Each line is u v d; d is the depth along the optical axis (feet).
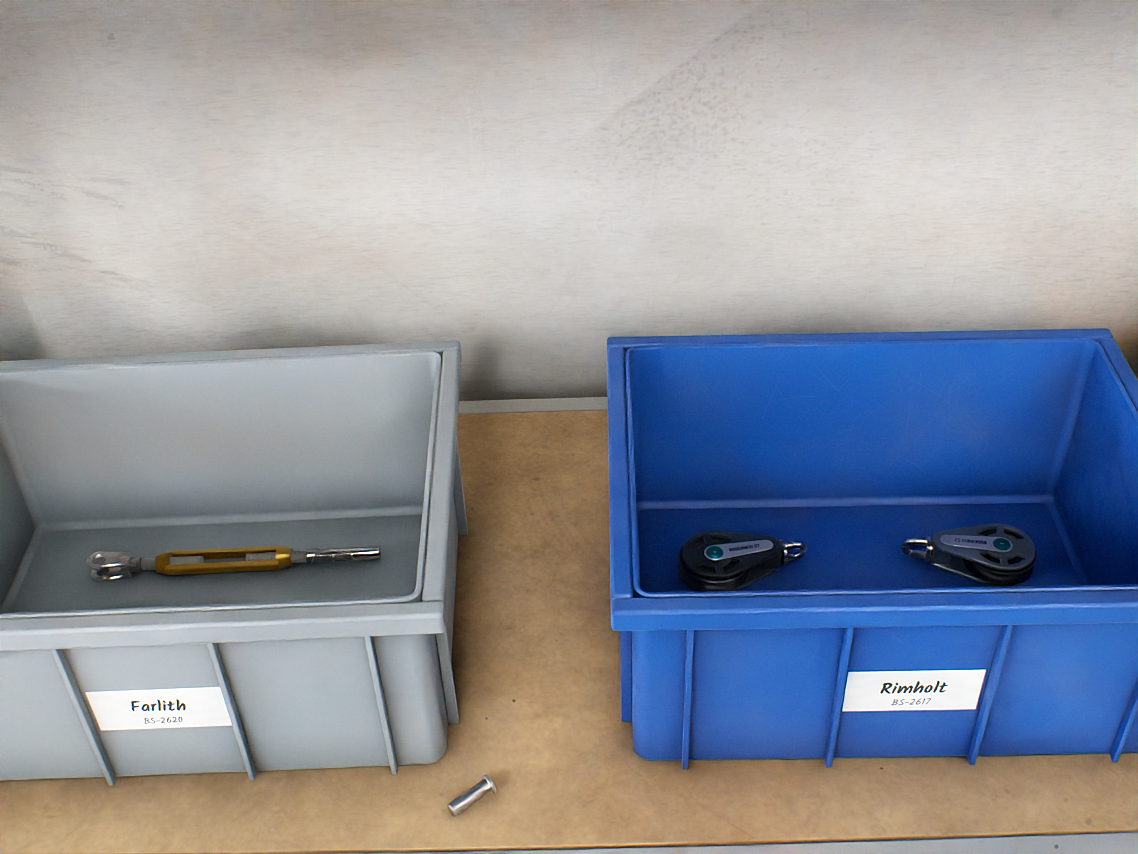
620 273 4.151
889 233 4.059
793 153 3.885
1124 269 4.142
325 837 2.812
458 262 4.124
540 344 4.325
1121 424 3.071
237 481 3.543
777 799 2.849
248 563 3.421
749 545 3.359
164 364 3.293
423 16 3.616
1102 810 2.792
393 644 2.685
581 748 2.979
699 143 3.864
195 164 3.902
